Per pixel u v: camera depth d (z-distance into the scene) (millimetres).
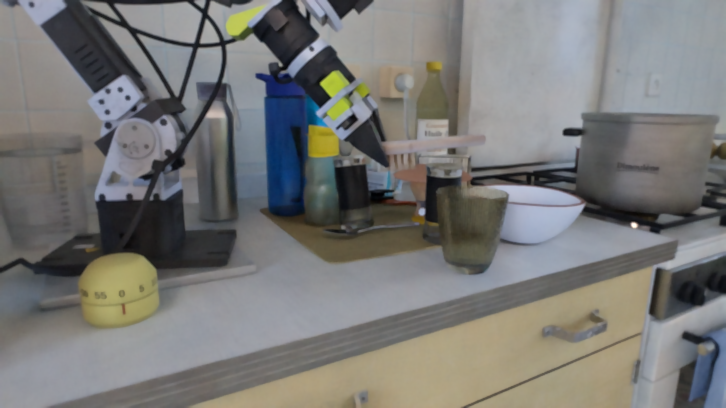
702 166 829
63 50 506
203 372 372
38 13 500
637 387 823
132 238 567
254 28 540
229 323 441
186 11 863
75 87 801
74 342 404
